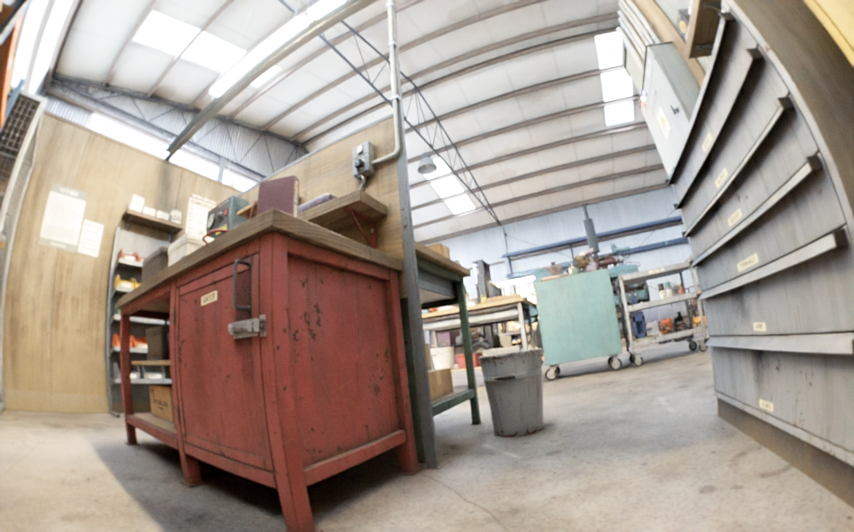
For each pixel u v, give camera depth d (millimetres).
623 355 4286
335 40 5261
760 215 523
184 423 830
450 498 804
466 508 729
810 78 261
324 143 9095
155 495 651
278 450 628
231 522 606
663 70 1325
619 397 1718
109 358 1927
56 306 1549
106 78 3396
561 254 11961
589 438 1125
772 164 428
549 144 9335
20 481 317
